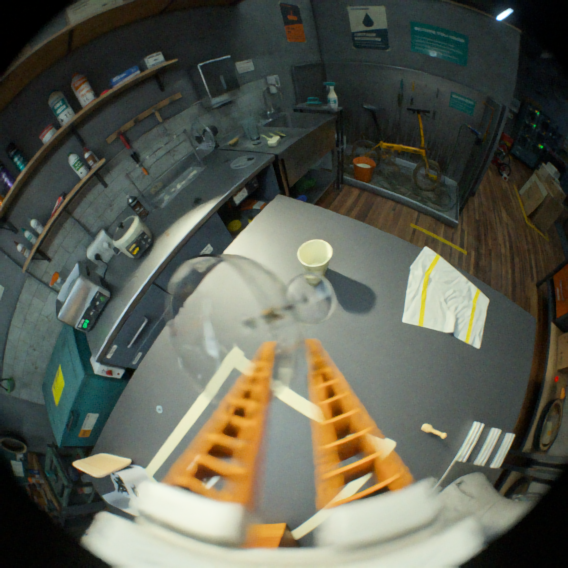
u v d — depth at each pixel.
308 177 1.960
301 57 1.276
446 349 0.410
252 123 1.160
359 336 0.493
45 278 0.563
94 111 0.457
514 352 0.310
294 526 0.212
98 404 0.573
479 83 0.625
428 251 0.572
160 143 0.919
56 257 0.612
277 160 1.094
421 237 1.575
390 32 0.753
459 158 1.501
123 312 0.653
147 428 0.419
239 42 0.787
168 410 0.455
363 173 1.889
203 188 0.970
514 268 1.146
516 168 1.917
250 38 0.808
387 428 0.349
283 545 0.133
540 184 0.987
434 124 1.413
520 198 1.532
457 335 0.417
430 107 1.276
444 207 1.660
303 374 0.471
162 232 0.851
